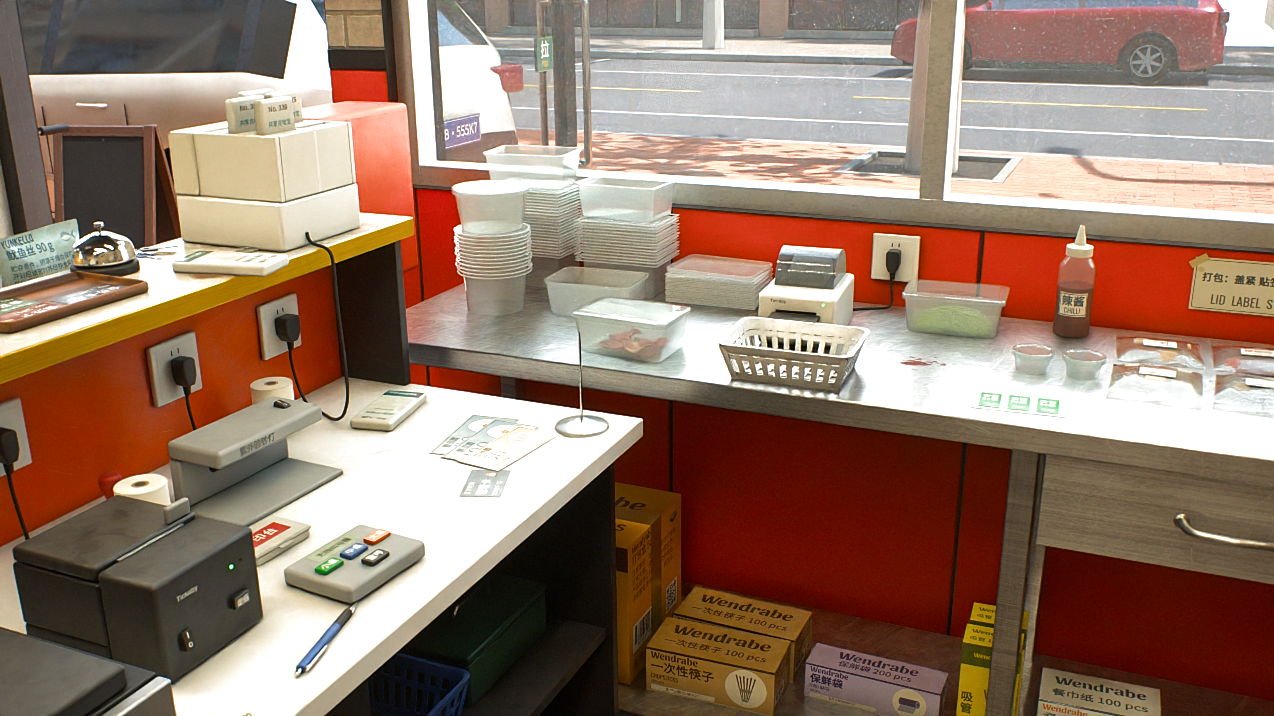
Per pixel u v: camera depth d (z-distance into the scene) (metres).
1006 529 1.710
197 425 1.703
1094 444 1.596
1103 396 1.730
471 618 1.800
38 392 1.447
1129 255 2.017
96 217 4.925
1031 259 2.085
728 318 2.128
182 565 1.138
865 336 1.819
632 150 9.727
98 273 1.515
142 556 1.156
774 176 8.487
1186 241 2.002
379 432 1.759
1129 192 7.786
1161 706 2.092
